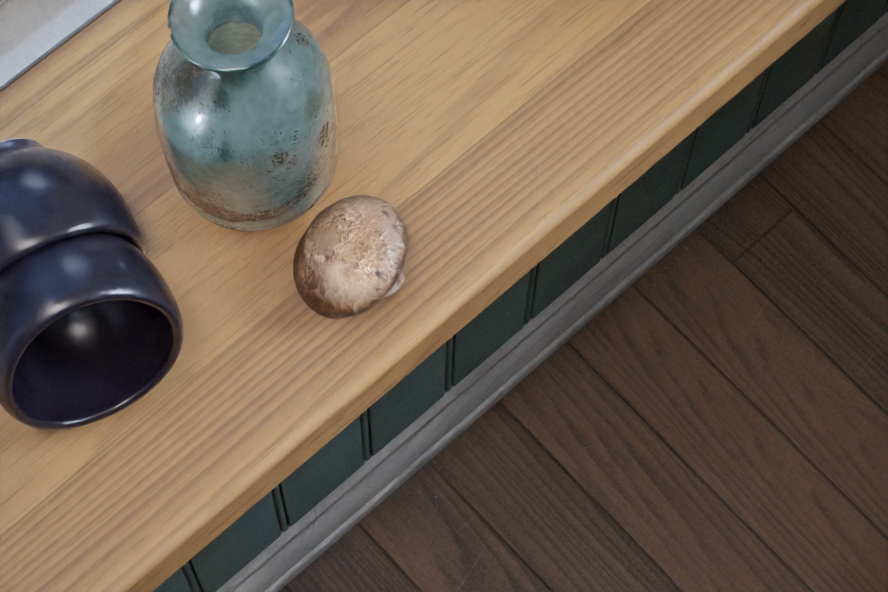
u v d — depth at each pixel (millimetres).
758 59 845
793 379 1794
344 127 821
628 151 819
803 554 1734
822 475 1761
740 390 1790
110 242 730
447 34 838
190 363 782
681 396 1787
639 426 1776
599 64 833
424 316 790
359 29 838
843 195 1863
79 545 754
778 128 1816
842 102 1900
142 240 757
